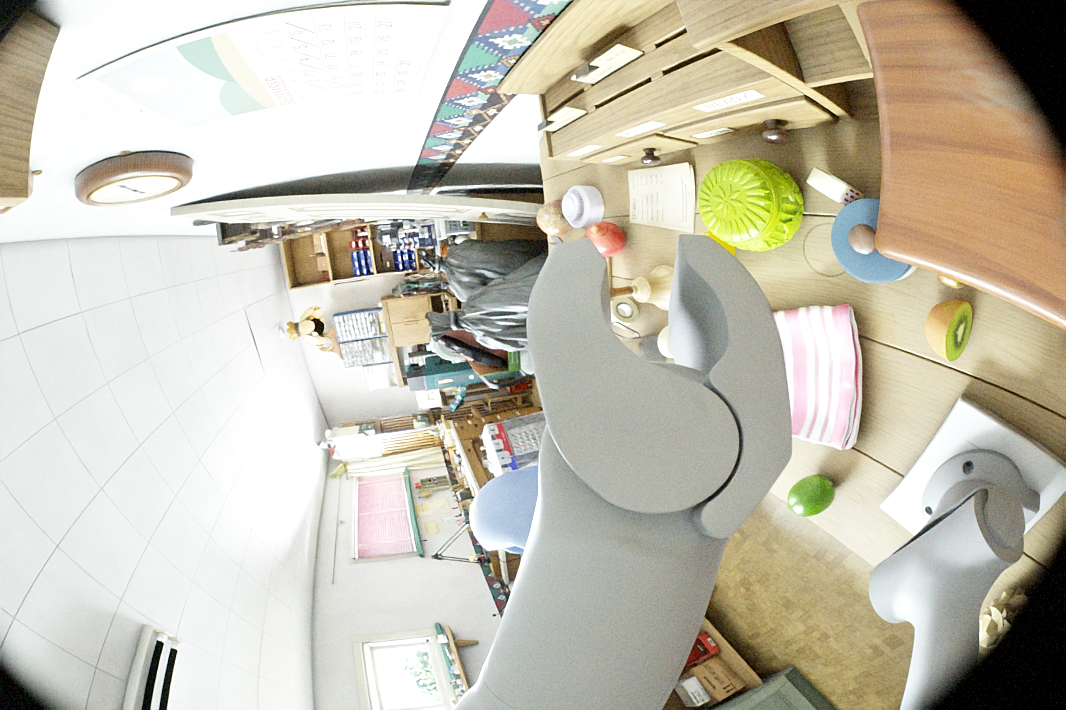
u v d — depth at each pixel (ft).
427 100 1.578
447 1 0.652
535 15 0.759
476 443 9.453
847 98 0.461
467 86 1.429
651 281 1.572
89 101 0.484
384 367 11.904
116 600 1.378
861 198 0.565
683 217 1.409
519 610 0.259
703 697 2.296
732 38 0.321
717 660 2.910
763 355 0.266
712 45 0.365
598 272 0.390
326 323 11.492
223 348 5.895
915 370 0.546
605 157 1.499
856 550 0.648
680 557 0.227
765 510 3.345
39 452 1.357
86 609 0.959
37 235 1.399
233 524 4.380
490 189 5.705
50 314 1.771
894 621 0.209
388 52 0.936
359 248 10.795
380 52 0.926
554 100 1.388
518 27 0.849
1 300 1.114
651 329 1.863
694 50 0.588
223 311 6.084
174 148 1.301
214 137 1.378
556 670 0.187
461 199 3.435
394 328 11.211
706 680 2.573
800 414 0.964
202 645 2.030
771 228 0.845
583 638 0.201
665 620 0.197
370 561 7.102
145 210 2.316
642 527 0.254
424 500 9.510
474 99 1.627
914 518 0.443
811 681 1.464
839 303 0.795
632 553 0.237
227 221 3.963
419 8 0.649
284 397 8.887
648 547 0.239
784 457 0.214
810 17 0.266
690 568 0.222
